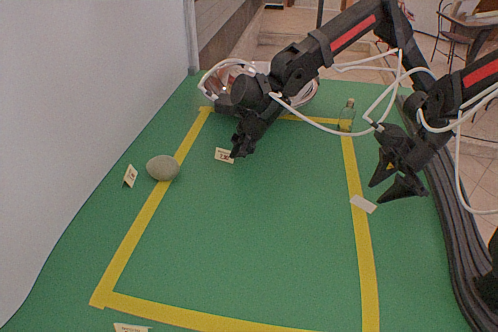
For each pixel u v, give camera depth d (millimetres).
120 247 553
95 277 502
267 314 456
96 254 539
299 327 438
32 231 481
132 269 517
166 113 943
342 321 442
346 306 462
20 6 377
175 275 509
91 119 634
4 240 401
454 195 610
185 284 496
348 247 551
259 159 758
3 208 401
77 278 497
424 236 562
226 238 569
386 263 521
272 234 576
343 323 439
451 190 618
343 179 698
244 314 456
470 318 405
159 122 901
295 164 742
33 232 484
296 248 551
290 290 487
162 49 932
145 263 527
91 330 421
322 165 738
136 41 773
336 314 452
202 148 796
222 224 595
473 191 1762
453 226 543
